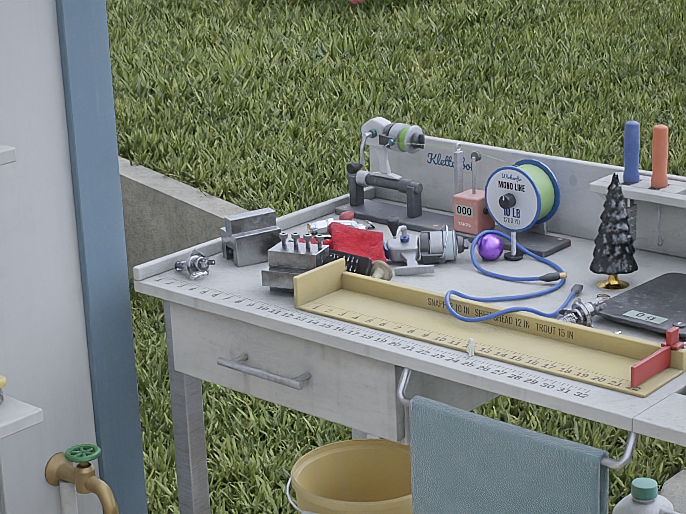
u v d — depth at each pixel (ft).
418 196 8.839
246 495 12.932
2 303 7.762
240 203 17.992
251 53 23.675
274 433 14.226
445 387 7.417
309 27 25.352
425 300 7.449
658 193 7.782
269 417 14.633
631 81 23.512
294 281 7.527
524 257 8.210
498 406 14.605
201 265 8.005
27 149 7.713
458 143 8.534
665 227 8.118
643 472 13.007
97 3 7.818
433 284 7.846
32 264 7.863
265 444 14.095
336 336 7.197
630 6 27.531
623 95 23.028
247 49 23.092
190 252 8.308
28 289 7.872
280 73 22.286
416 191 8.790
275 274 7.708
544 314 7.212
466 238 8.500
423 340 7.080
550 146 20.671
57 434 8.188
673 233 8.095
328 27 25.369
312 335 7.300
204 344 7.955
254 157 19.333
